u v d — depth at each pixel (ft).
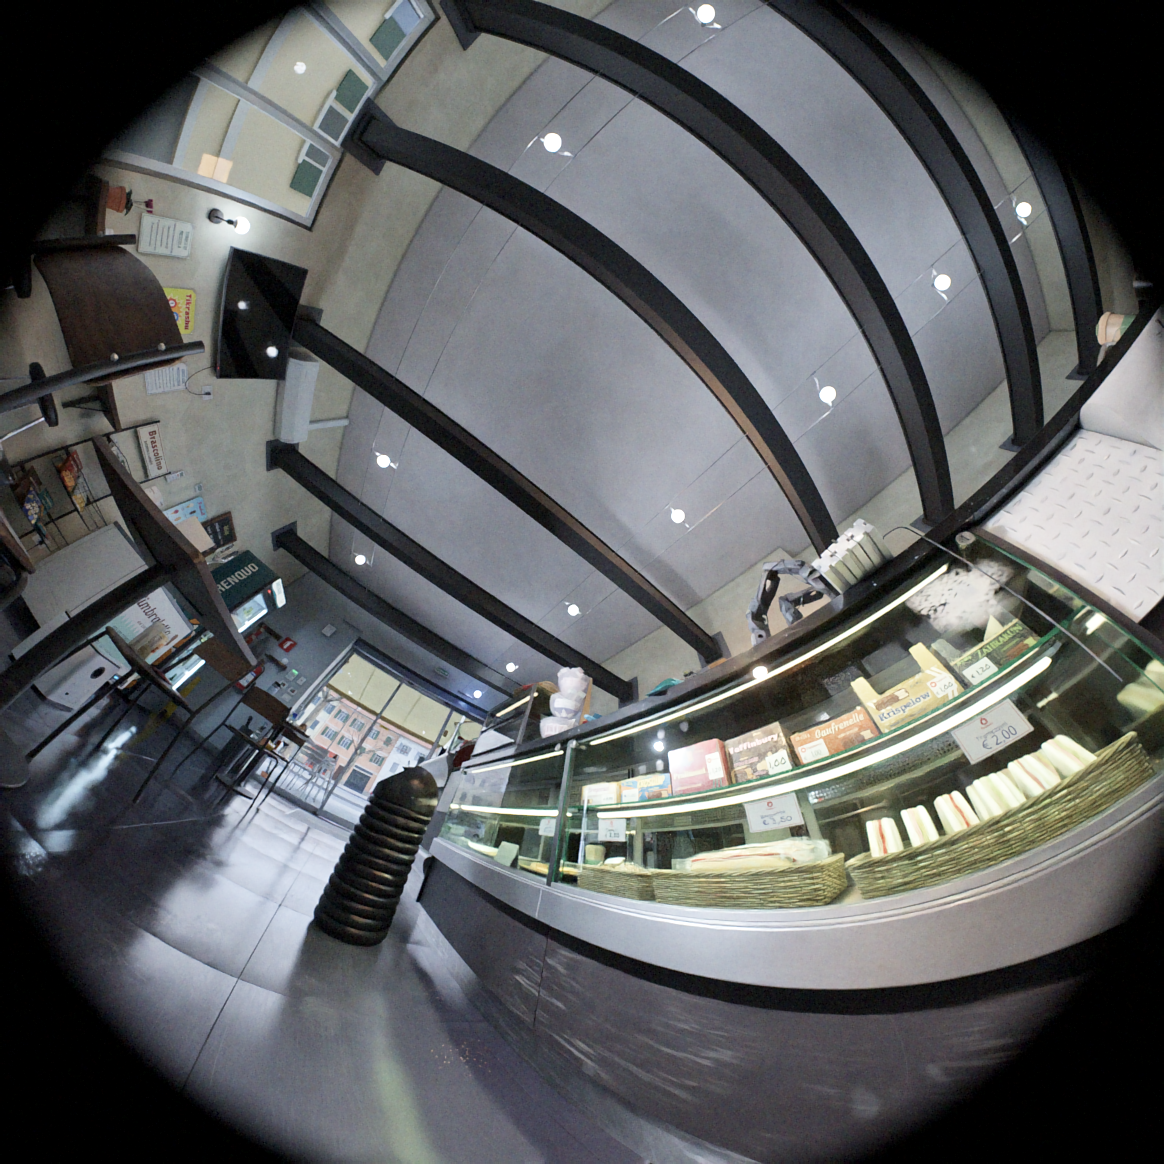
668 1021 0.501
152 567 1.162
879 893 0.470
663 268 4.783
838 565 1.211
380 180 2.354
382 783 2.882
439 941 1.908
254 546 7.302
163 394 2.055
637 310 3.985
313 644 10.224
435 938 1.983
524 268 5.126
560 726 3.597
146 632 1.525
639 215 3.947
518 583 12.156
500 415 7.865
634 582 7.292
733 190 3.030
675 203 3.587
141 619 2.579
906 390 3.254
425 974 1.298
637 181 3.323
